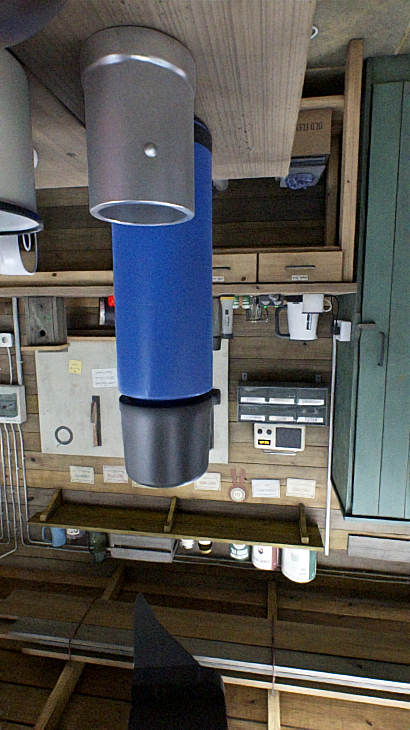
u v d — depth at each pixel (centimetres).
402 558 201.5
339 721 154.6
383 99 140.7
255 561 197.8
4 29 5.8
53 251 209.4
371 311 151.2
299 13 16.4
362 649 163.8
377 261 148.4
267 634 171.5
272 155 31.9
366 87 142.7
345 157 137.1
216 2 15.8
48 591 221.8
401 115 140.9
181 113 18.7
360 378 155.2
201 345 27.6
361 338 153.1
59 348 178.0
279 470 206.8
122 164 17.9
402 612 204.4
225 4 15.9
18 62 19.0
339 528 206.2
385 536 203.1
